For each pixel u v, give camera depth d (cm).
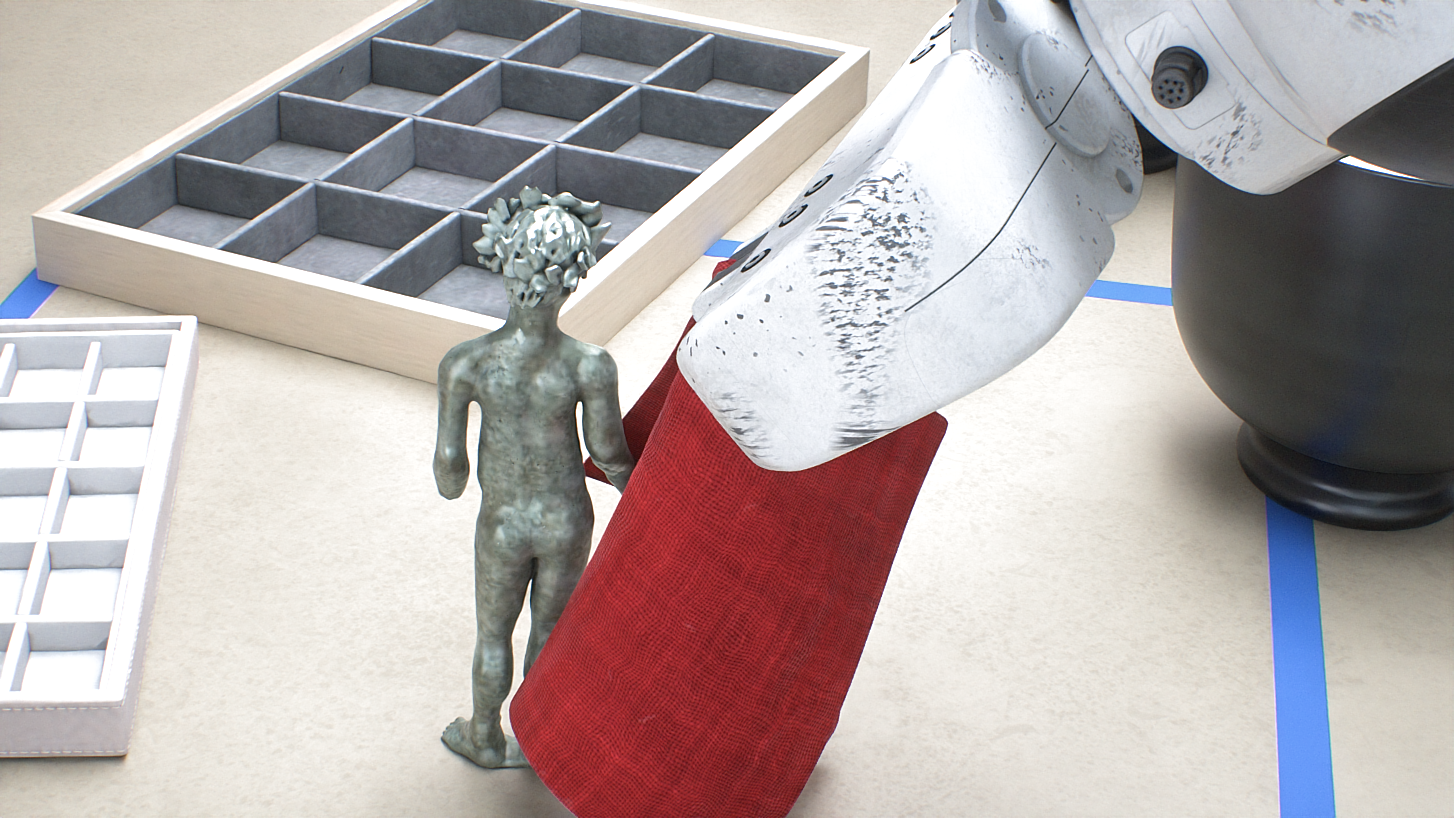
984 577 80.5
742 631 63.8
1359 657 77.0
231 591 78.1
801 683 65.4
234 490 83.7
